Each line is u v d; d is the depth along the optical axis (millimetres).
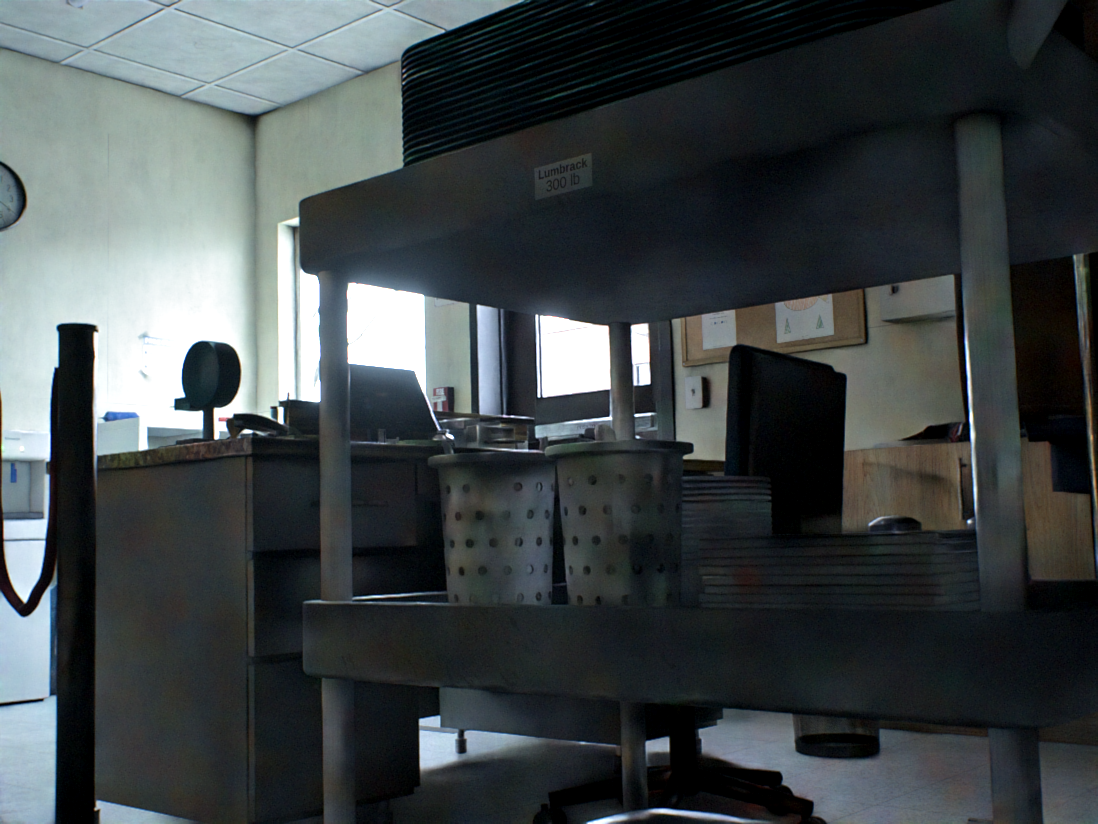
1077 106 755
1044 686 656
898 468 3663
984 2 688
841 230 962
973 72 686
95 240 5746
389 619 957
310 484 2408
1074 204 903
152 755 2469
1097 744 3315
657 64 873
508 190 900
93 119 5787
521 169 893
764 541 827
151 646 2490
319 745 2375
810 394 2418
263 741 2283
